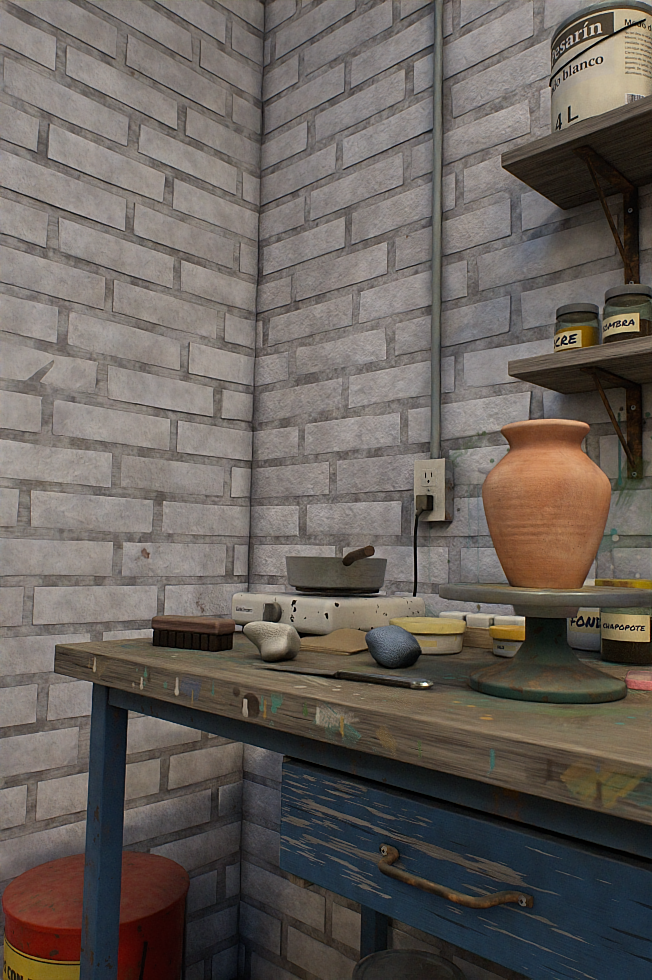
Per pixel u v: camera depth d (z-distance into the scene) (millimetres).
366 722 689
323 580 1225
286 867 807
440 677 866
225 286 1872
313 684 804
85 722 1561
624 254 1248
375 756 735
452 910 665
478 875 650
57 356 1552
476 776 608
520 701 732
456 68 1562
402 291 1617
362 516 1646
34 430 1510
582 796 547
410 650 916
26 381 1504
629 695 776
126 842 1612
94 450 1603
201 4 1860
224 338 1865
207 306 1834
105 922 1051
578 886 590
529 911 616
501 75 1485
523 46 1458
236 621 1266
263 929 1757
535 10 1446
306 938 1665
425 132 1610
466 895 612
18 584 1475
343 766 762
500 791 641
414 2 1654
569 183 1267
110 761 1067
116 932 1062
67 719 1534
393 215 1650
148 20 1747
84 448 1586
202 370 1809
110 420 1631
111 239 1652
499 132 1478
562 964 594
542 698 724
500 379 1436
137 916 1235
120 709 1082
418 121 1621
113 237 1657
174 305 1763
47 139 1562
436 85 1565
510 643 1034
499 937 633
